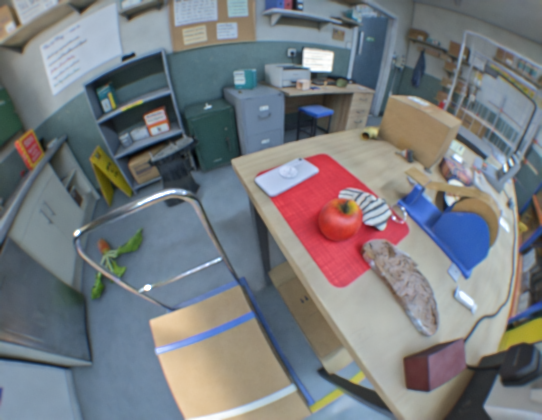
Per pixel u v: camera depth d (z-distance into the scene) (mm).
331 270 243
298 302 753
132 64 986
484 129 743
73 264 803
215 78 1521
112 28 603
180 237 1250
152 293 942
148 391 502
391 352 159
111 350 606
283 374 436
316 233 286
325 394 602
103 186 1313
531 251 607
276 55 1621
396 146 504
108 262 935
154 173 1558
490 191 378
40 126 590
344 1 1298
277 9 1062
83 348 467
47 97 510
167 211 1421
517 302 490
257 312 786
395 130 483
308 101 2080
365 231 288
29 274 284
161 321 524
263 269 832
